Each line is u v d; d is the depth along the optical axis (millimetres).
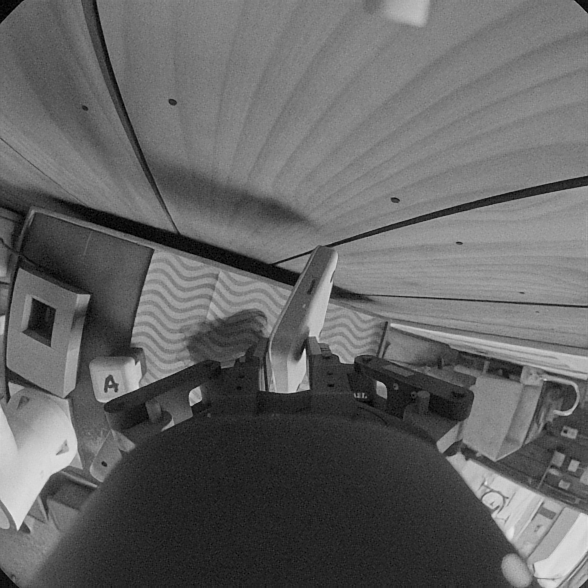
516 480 1426
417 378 89
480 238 110
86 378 294
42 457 174
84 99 62
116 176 154
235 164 115
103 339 306
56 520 633
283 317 136
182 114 78
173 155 114
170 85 61
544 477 1168
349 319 444
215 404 64
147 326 330
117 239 310
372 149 79
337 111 65
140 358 297
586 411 1098
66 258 279
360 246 191
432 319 482
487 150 55
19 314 205
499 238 101
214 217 218
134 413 70
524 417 1232
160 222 290
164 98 68
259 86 60
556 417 1332
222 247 361
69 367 247
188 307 351
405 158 77
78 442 275
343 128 72
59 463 211
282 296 400
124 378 232
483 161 61
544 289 128
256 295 386
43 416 217
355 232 165
